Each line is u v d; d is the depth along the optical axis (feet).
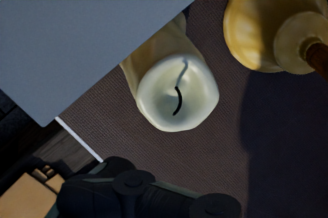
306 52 1.185
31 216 3.919
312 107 1.529
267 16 1.268
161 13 0.887
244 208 1.636
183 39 1.067
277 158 1.580
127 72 1.109
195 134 1.495
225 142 1.524
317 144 1.587
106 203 0.681
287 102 1.506
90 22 0.871
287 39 1.217
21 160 3.823
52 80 0.901
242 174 1.581
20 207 3.870
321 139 1.582
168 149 1.499
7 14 0.840
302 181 1.634
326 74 1.100
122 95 1.406
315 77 1.489
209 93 1.028
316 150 1.595
